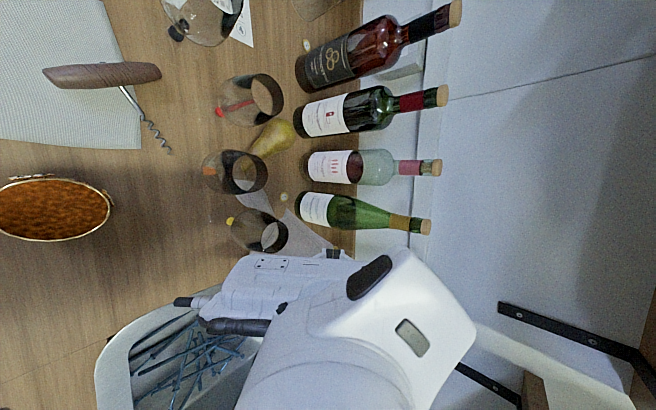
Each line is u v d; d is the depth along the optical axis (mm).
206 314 161
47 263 252
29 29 231
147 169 300
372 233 605
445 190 469
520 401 427
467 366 488
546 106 361
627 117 319
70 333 272
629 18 312
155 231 315
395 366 102
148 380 470
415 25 323
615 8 318
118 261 291
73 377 281
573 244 363
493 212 420
